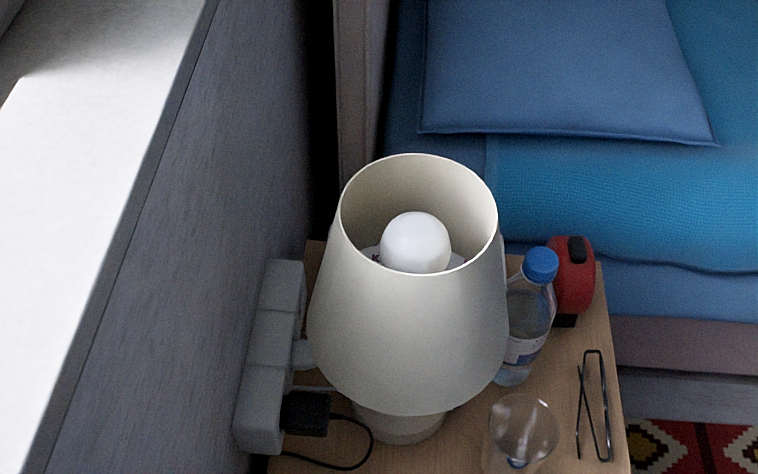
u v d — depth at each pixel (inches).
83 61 17.29
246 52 24.03
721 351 51.76
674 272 43.06
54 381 12.02
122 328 14.77
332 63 50.47
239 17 22.72
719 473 51.59
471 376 23.60
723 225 39.33
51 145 15.49
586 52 40.82
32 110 16.17
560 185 39.42
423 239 21.59
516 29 41.80
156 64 17.27
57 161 15.19
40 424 11.57
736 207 39.17
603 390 30.67
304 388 31.63
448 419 31.23
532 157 40.43
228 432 25.51
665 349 52.17
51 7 18.64
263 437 26.47
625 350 52.74
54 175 14.94
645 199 39.31
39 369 12.14
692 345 51.41
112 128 15.85
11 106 16.24
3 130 15.75
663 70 40.46
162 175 16.54
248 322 27.64
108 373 14.20
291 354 28.93
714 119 43.56
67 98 16.45
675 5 51.04
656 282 43.44
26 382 11.99
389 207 25.79
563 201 39.38
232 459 26.53
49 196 14.58
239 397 26.60
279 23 29.54
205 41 19.19
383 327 21.37
